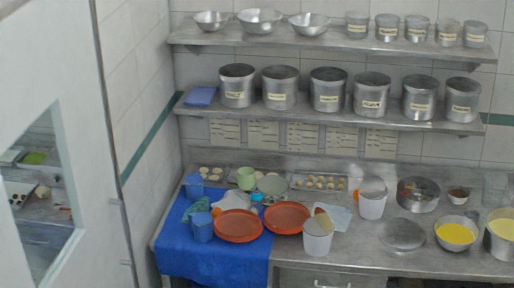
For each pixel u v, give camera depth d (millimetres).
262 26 2391
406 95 2449
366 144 2798
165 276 2624
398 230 2499
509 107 2574
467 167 2772
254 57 2700
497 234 2380
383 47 2309
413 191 2712
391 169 2834
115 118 2150
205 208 2622
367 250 2431
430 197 2663
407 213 2637
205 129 2944
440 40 2309
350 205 2706
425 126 2427
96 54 1952
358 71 2638
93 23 1896
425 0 2413
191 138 2986
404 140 2767
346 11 2509
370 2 2467
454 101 2409
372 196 2583
